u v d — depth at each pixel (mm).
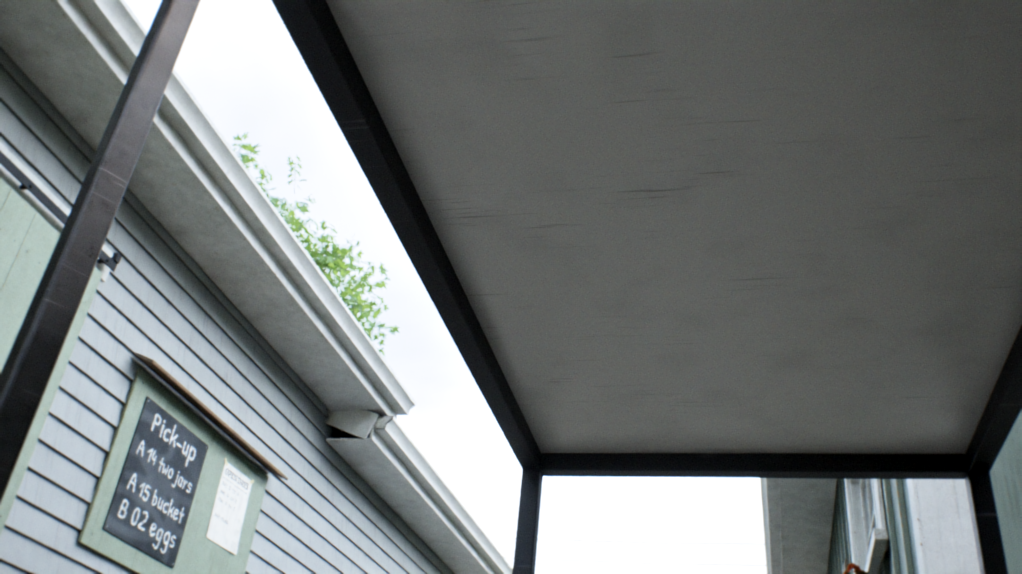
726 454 1553
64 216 3814
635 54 843
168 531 4438
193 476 4653
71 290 1015
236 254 4703
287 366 5682
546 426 1528
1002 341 1193
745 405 1404
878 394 1339
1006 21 778
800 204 999
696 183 985
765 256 1083
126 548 4153
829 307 1161
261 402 5374
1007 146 900
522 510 1571
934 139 901
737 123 905
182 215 4458
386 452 6246
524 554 1530
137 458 4246
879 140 908
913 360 1251
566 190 1013
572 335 1273
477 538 7826
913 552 2795
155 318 4478
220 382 4984
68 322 1002
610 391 1403
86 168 4060
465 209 1057
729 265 1105
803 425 1444
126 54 3690
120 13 3581
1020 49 801
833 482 5571
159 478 4392
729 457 1549
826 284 1120
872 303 1146
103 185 1080
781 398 1375
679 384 1366
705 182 983
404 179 998
